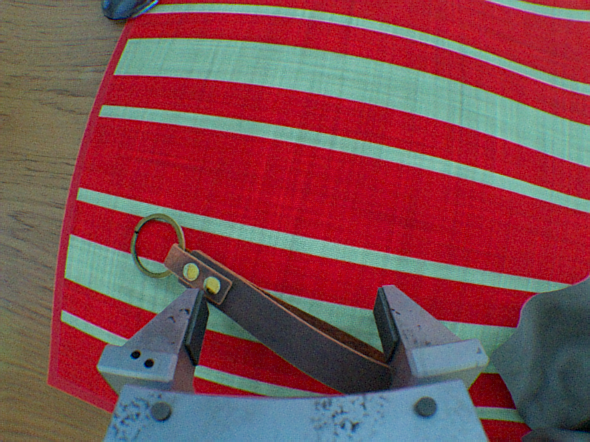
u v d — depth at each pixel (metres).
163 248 0.149
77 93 0.165
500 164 0.143
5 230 0.159
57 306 0.149
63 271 0.151
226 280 0.133
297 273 0.144
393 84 0.150
